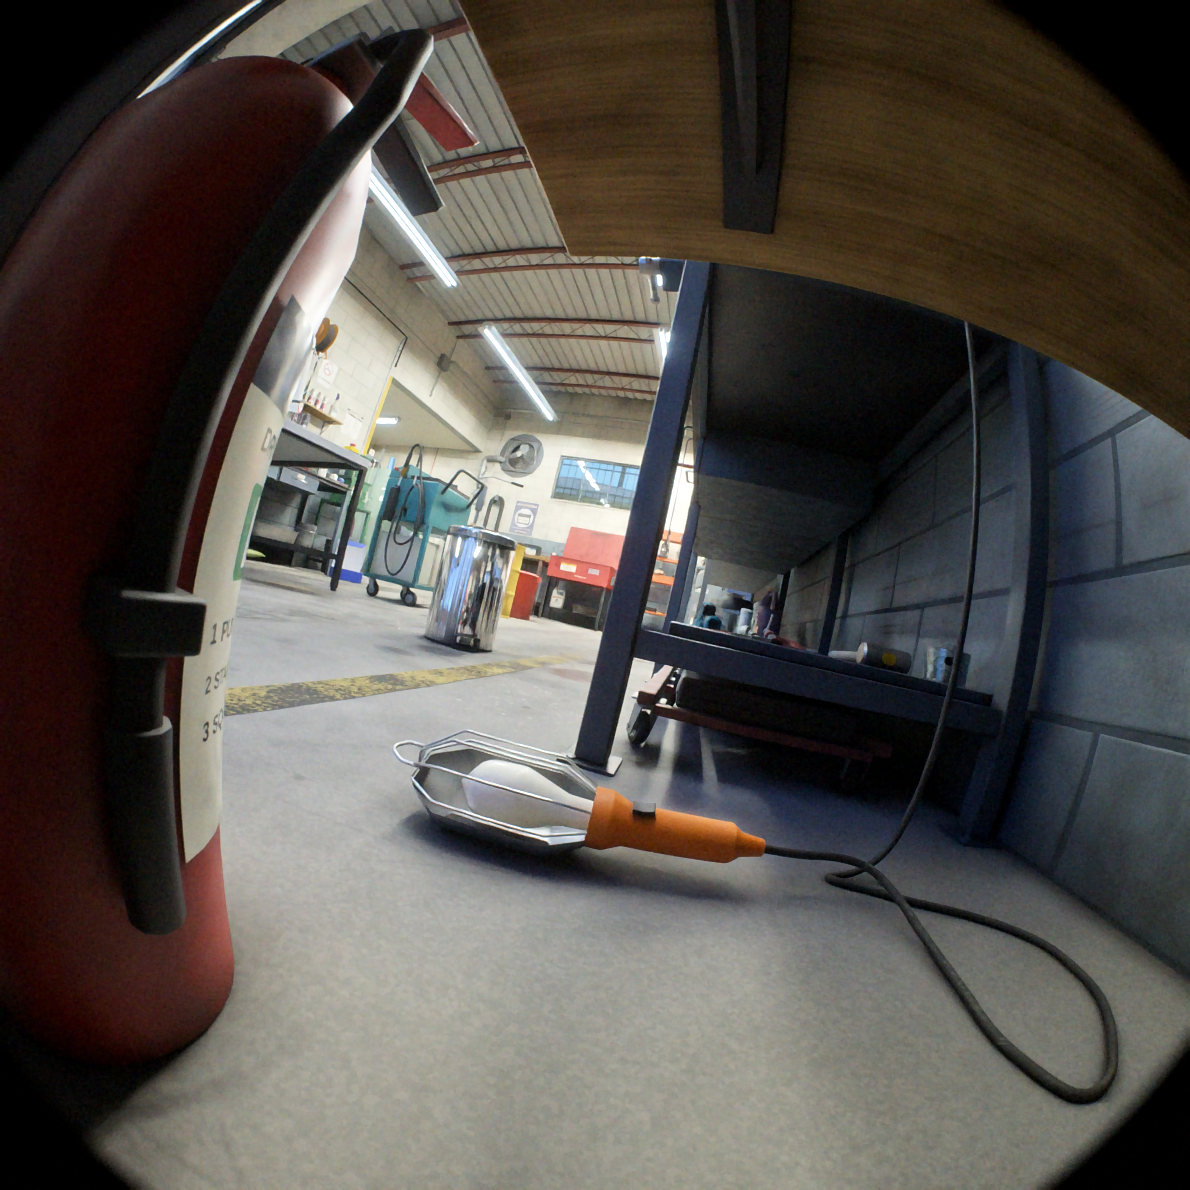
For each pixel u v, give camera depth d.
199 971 0.096
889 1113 0.100
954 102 0.057
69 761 0.063
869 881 0.355
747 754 0.840
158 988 0.075
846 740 0.616
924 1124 0.087
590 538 6.884
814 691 0.541
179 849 0.097
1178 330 0.070
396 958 0.182
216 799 0.125
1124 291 0.079
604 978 0.206
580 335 5.022
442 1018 0.152
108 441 0.064
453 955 0.199
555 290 4.548
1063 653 0.425
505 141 2.436
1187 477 0.208
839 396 0.962
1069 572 0.432
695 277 0.598
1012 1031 0.128
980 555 0.695
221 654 0.122
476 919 0.236
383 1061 0.117
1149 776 0.228
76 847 0.062
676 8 0.059
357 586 3.448
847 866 0.388
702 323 0.615
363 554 4.066
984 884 0.336
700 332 0.610
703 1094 0.127
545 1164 0.086
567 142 0.129
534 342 5.807
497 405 7.523
